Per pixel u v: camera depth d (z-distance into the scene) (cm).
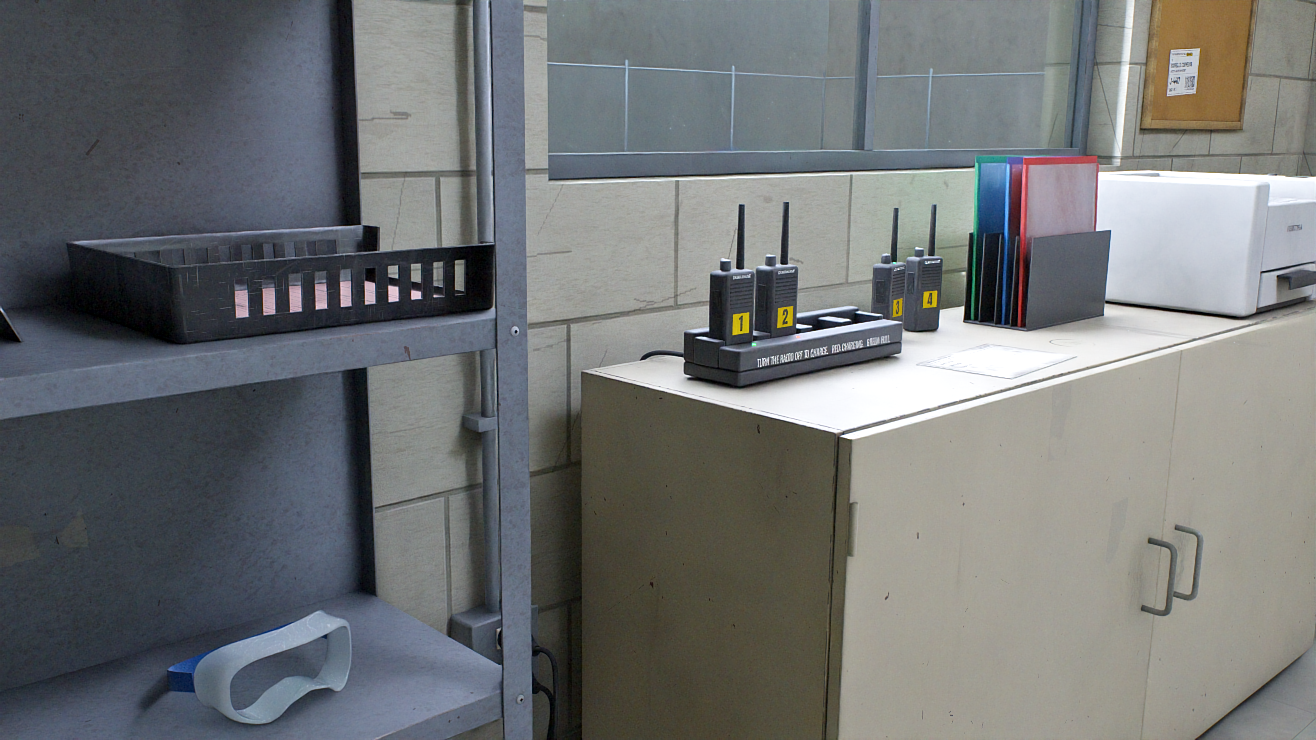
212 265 97.5
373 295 121.8
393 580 151.3
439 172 146.4
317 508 140.5
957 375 158.3
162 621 129.8
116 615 126.2
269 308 112.7
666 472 148.9
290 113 130.5
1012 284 197.5
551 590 170.0
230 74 125.3
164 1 119.6
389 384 146.3
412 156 143.4
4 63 110.7
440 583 156.4
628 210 168.5
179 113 122.3
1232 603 213.2
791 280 157.1
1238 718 225.5
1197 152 292.3
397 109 141.1
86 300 111.5
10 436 116.2
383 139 140.4
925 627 143.0
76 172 116.5
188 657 127.5
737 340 151.9
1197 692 208.4
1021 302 193.7
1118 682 184.5
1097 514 170.0
